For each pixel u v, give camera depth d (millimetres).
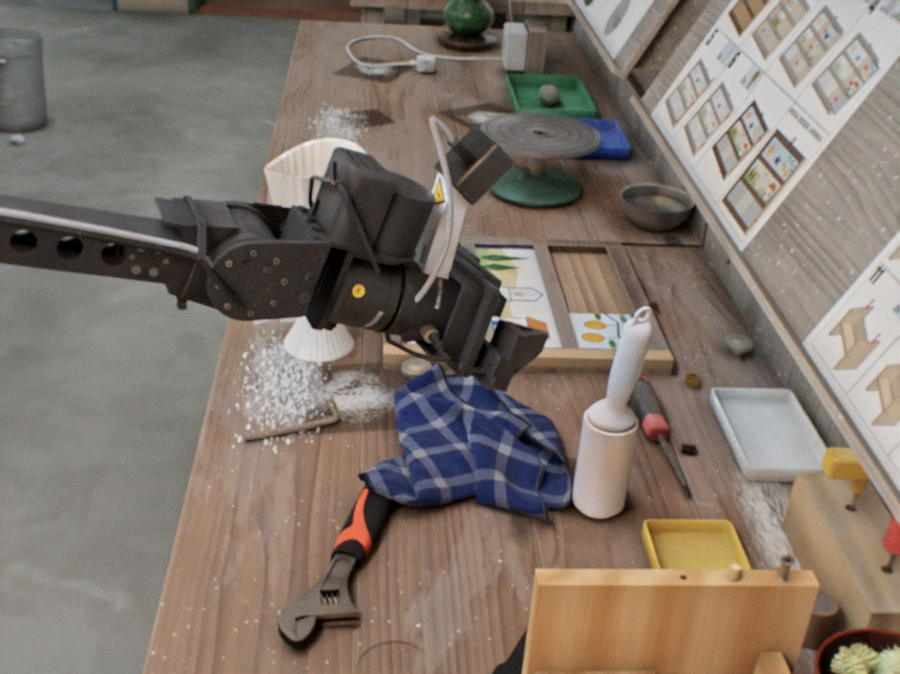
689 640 787
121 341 2885
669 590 761
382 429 1219
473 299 780
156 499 2332
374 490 1084
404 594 995
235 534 1052
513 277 1528
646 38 1597
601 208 1808
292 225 759
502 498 1096
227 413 1228
